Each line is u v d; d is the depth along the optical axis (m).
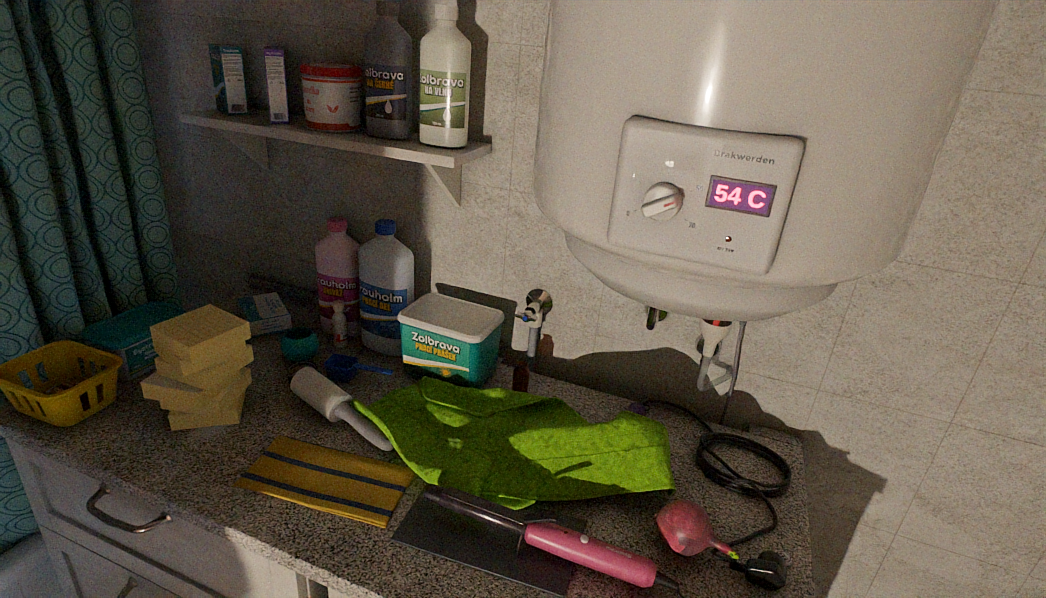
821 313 0.950
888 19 0.442
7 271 0.984
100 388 1.003
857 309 0.927
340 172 1.209
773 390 1.030
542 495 0.838
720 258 0.518
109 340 1.005
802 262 0.527
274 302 1.272
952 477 0.968
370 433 0.928
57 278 1.070
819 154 0.484
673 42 0.481
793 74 0.459
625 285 0.640
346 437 0.950
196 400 0.893
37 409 0.906
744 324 0.973
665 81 0.495
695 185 0.503
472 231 1.142
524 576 0.732
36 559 1.103
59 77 1.056
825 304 0.943
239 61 1.098
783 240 0.516
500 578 0.730
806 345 0.979
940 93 0.493
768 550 0.800
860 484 1.034
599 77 0.537
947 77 0.489
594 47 0.535
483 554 0.758
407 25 1.035
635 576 0.714
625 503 0.862
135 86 1.119
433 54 0.927
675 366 1.085
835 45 0.448
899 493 1.013
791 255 0.523
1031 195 0.788
